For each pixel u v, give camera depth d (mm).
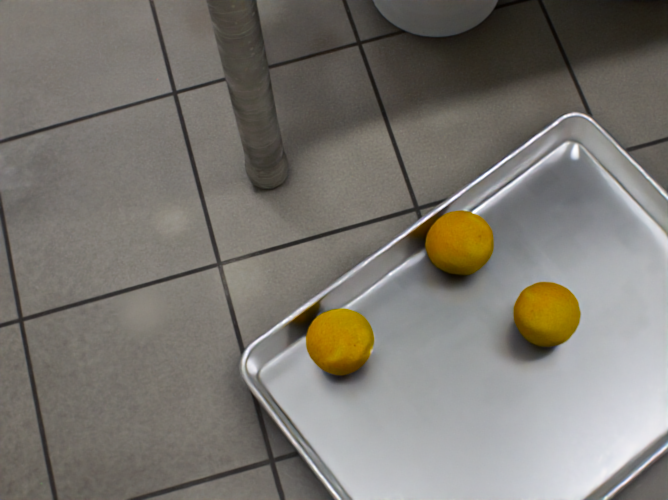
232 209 1107
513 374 1030
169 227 1103
